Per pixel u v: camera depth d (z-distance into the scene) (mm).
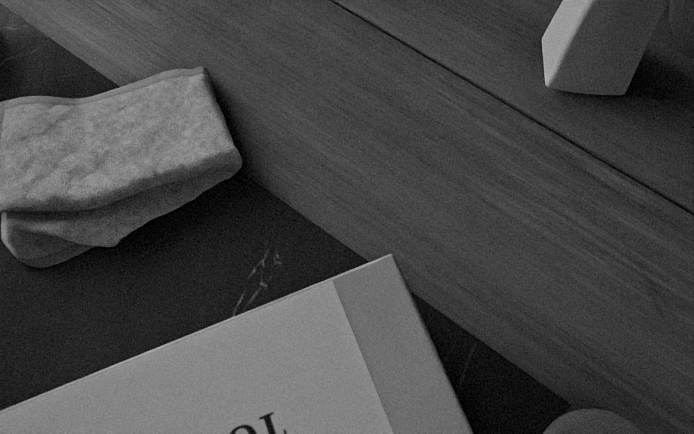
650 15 369
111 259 405
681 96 428
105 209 397
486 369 371
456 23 457
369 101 438
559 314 381
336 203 413
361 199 413
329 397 287
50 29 471
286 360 293
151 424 286
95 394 292
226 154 399
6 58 462
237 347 296
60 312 394
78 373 380
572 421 335
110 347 385
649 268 388
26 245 395
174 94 428
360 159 423
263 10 468
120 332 388
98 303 395
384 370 290
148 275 400
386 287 303
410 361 291
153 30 467
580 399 364
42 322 392
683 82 432
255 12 468
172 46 461
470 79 441
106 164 399
